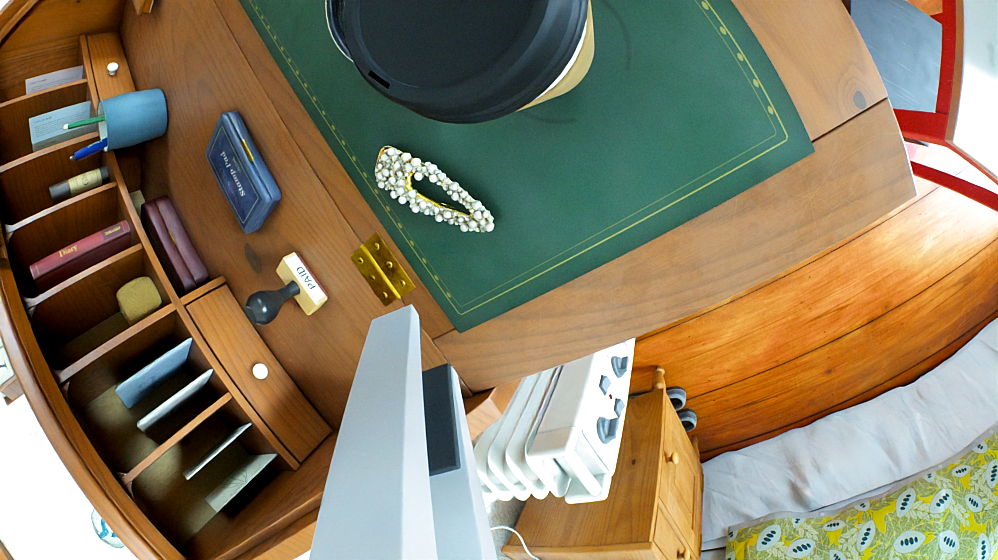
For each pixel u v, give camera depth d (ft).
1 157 0.659
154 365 0.950
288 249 0.993
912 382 1.998
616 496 2.214
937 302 1.665
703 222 0.523
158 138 1.163
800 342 2.591
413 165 0.652
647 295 0.615
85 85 0.919
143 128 0.971
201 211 1.174
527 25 0.212
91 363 0.753
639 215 0.564
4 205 0.631
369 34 0.260
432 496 0.228
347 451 0.172
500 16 0.221
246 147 0.834
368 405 0.199
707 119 0.454
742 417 3.150
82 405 0.898
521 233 0.668
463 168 0.661
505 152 0.615
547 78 0.255
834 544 1.499
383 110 0.675
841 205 0.397
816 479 2.189
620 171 0.548
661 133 0.495
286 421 1.241
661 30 0.425
